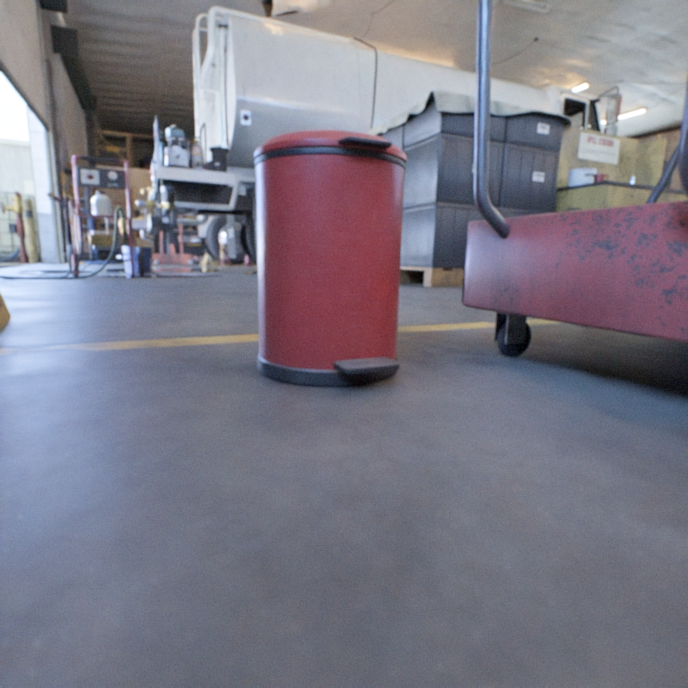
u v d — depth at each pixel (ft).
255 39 14.689
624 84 39.490
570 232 2.170
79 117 35.198
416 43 31.421
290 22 27.622
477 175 2.399
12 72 16.137
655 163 12.543
